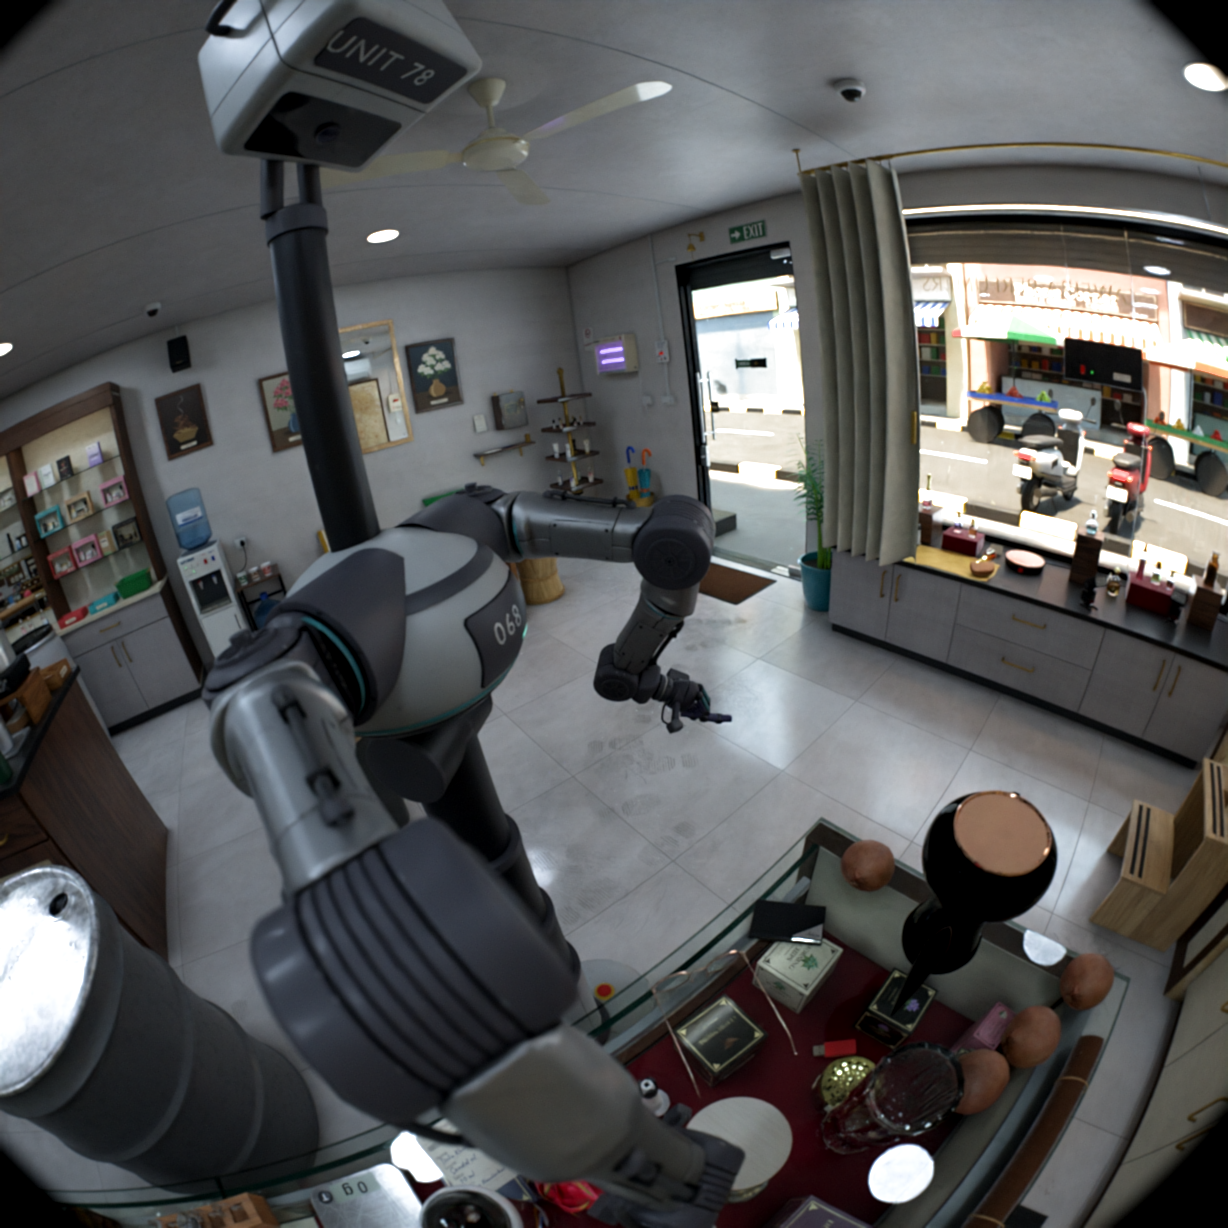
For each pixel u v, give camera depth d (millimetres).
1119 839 1064
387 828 166
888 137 1412
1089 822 1248
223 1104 538
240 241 1708
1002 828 336
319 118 260
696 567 541
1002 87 759
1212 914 538
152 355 2465
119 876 1179
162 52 383
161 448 2710
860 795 1729
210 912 1426
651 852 1678
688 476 4028
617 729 2332
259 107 211
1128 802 1230
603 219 2834
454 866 130
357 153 333
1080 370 1561
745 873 1532
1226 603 1202
